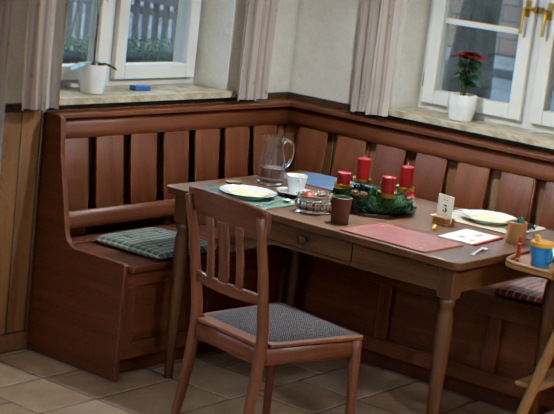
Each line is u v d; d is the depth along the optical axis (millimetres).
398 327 6260
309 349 4997
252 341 4907
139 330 5908
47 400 5524
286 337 4967
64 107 5985
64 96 5971
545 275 4988
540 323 5710
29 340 6081
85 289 5860
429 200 6580
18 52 5752
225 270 4930
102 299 5808
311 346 5000
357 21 6812
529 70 6519
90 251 5904
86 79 6094
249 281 6384
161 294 5964
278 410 5695
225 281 4936
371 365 6392
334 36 6897
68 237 5908
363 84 6691
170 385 5844
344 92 6890
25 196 5925
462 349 6080
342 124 6853
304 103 7004
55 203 5920
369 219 5561
